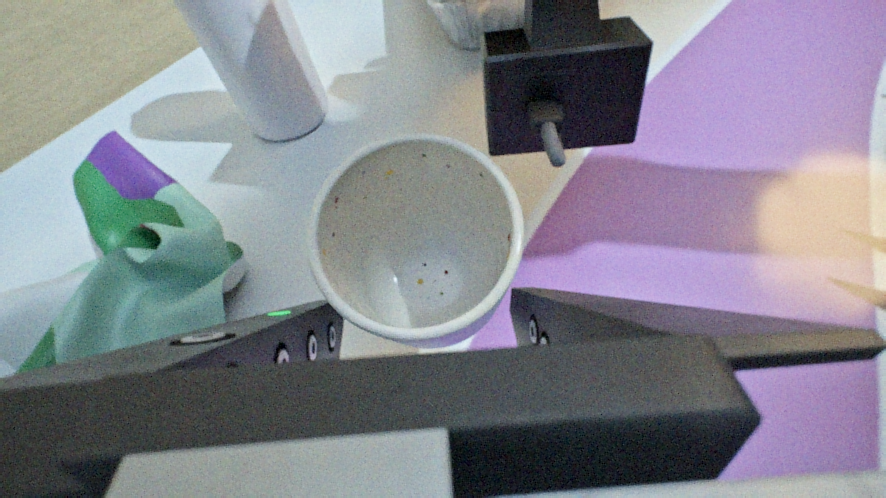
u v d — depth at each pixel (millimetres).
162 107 370
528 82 192
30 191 329
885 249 226
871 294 214
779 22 336
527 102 198
